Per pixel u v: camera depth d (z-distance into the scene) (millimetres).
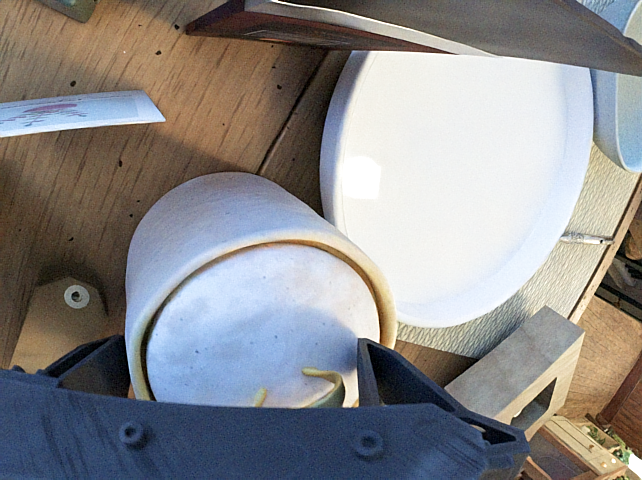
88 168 156
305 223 128
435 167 222
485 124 228
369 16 78
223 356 116
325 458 58
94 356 115
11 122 81
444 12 61
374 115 193
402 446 59
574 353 306
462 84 209
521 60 222
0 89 126
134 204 171
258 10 82
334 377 121
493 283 281
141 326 112
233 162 185
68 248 163
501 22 58
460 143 224
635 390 4057
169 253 124
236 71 169
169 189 176
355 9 72
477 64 209
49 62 132
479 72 212
